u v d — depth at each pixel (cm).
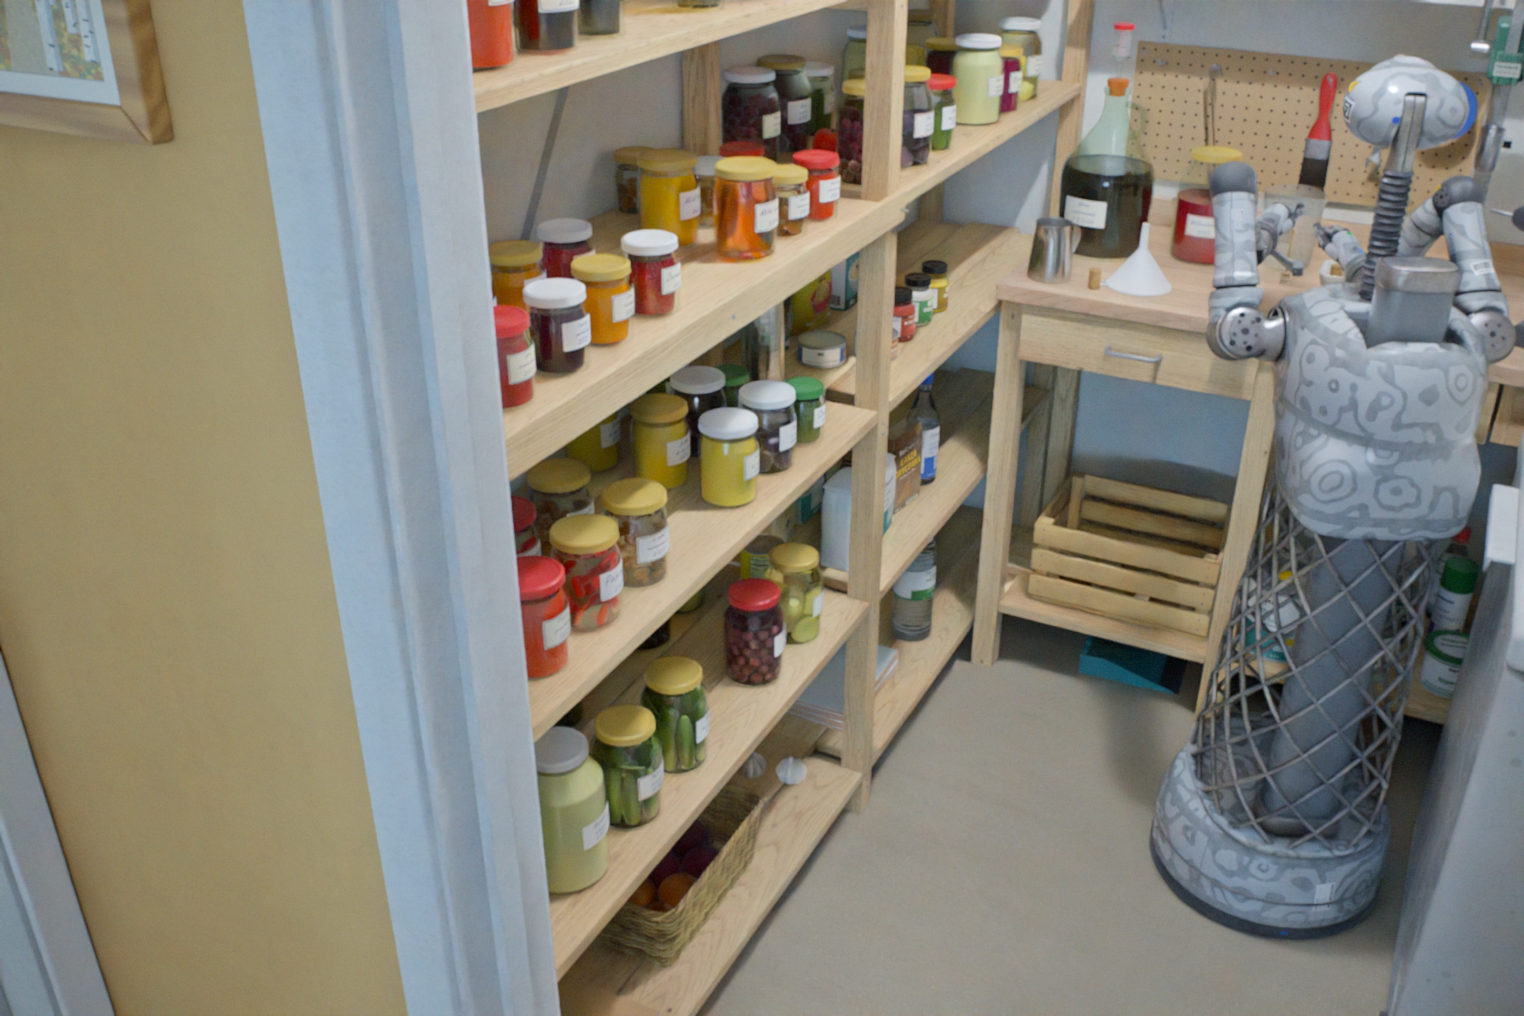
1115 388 321.9
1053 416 325.8
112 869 136.1
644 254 159.1
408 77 84.2
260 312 92.2
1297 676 210.9
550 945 127.3
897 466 264.0
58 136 94.4
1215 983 224.6
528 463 135.4
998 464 283.8
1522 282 267.4
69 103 89.7
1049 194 310.0
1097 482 309.9
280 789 115.4
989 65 249.1
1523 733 166.7
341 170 83.4
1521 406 232.6
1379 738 215.2
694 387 201.9
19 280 103.2
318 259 85.9
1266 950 230.9
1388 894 242.4
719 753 203.2
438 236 90.0
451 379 94.5
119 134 88.6
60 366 105.2
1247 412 309.6
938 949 231.7
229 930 129.9
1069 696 295.9
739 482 192.2
